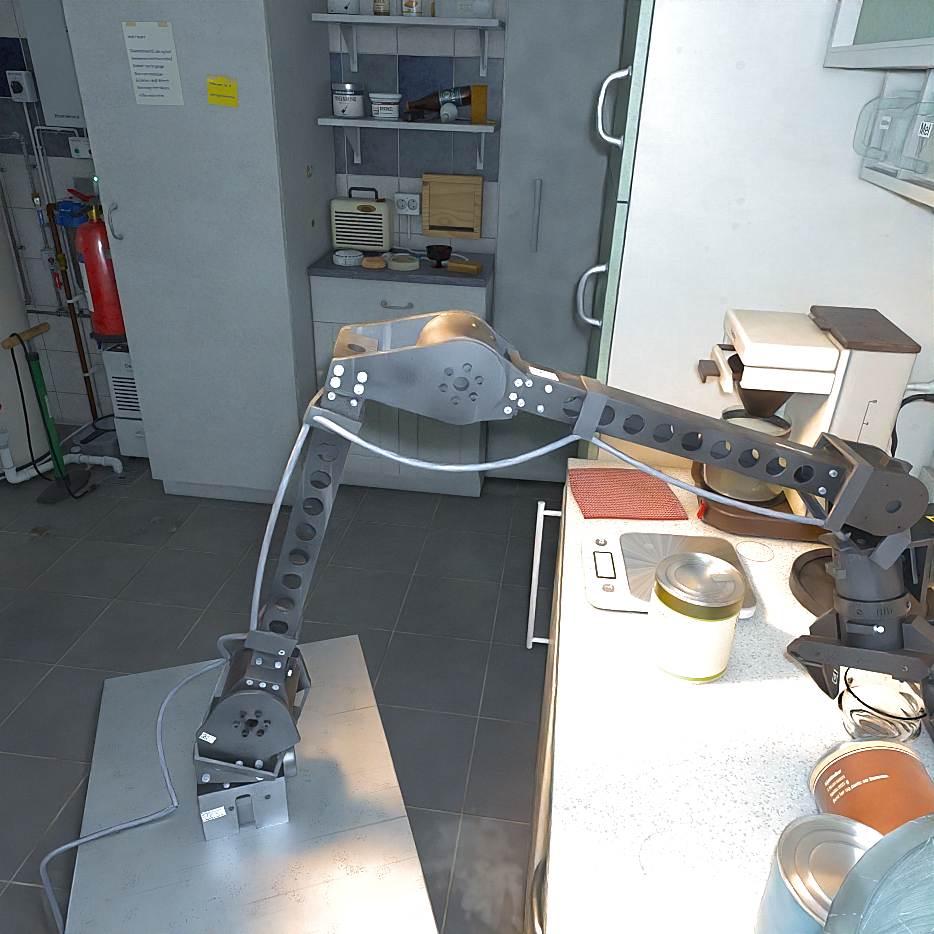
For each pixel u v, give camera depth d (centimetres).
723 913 65.5
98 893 73.5
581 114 254.4
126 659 219.5
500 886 162.2
